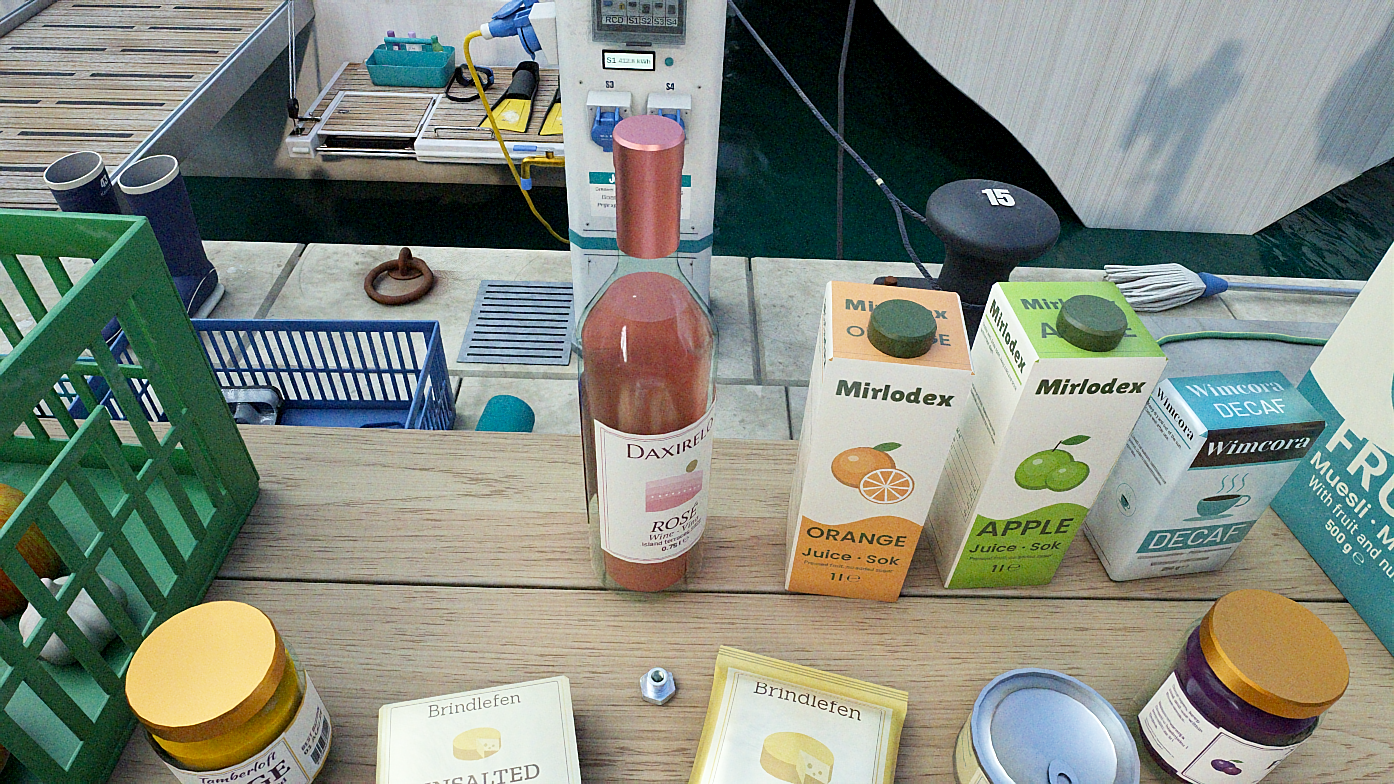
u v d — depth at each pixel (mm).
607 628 542
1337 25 3604
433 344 1667
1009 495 509
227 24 3437
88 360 1665
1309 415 498
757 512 615
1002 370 477
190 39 3317
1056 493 511
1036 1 3551
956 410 447
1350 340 559
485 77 3808
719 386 1976
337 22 3797
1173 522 539
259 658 399
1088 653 542
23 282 497
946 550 567
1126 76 3765
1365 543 560
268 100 4037
